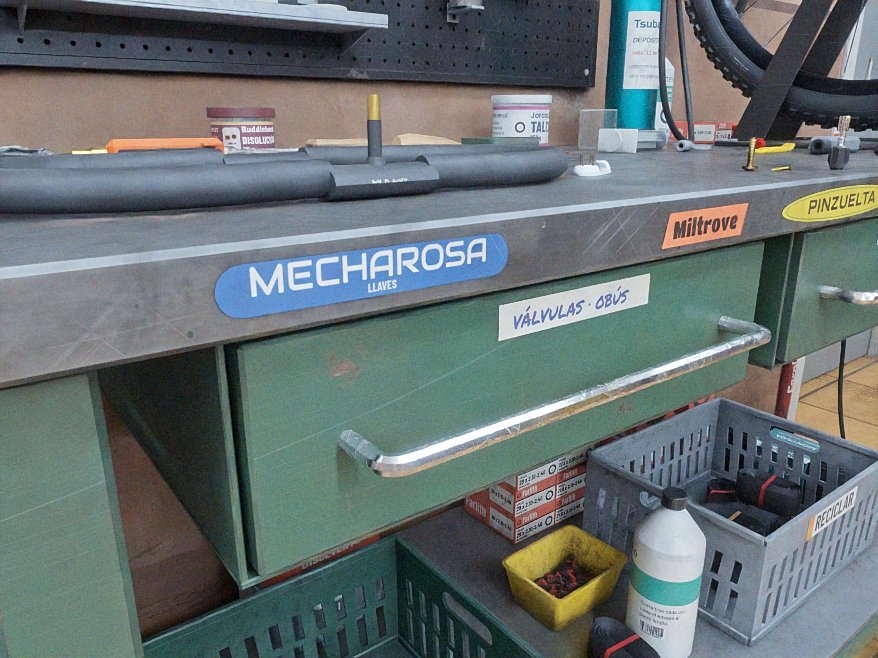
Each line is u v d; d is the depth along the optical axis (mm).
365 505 338
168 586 974
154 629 977
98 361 238
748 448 1274
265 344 285
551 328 391
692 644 897
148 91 804
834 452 1146
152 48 780
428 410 348
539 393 398
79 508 258
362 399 321
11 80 722
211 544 346
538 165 473
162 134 825
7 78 720
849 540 1056
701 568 854
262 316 272
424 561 823
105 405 861
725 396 1837
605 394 369
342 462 323
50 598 260
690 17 1229
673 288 456
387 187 397
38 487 247
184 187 332
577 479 1197
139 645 290
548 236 360
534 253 356
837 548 1034
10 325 219
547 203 378
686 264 458
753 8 1491
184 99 831
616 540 1075
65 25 724
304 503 316
